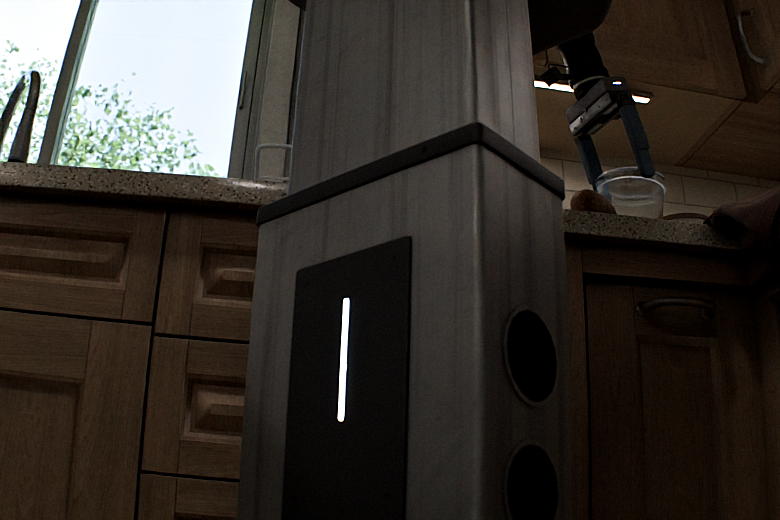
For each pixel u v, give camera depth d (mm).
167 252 925
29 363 852
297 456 536
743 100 1545
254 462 567
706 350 1008
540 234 548
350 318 542
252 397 590
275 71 1750
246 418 587
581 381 940
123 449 835
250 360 604
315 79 684
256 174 1199
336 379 533
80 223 922
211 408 868
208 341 895
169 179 934
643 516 908
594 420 944
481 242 492
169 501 822
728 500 927
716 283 1017
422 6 619
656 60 1518
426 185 535
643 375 982
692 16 1592
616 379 967
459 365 472
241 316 911
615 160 1798
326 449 520
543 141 1750
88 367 862
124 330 884
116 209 935
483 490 437
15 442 818
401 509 464
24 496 798
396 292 521
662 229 1005
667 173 1808
